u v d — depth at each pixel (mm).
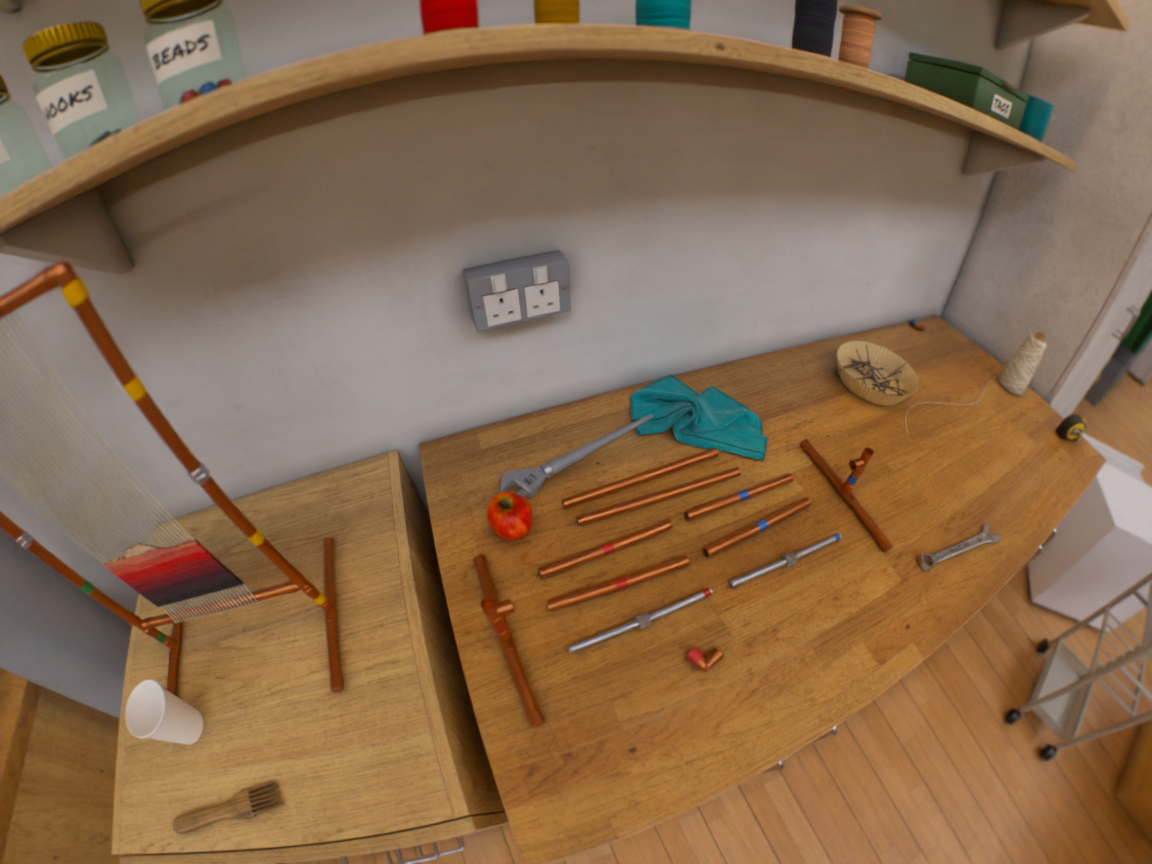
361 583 582
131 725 317
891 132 653
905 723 1046
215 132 333
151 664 446
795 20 359
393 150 449
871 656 493
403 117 425
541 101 471
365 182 462
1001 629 1203
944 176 772
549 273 608
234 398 569
